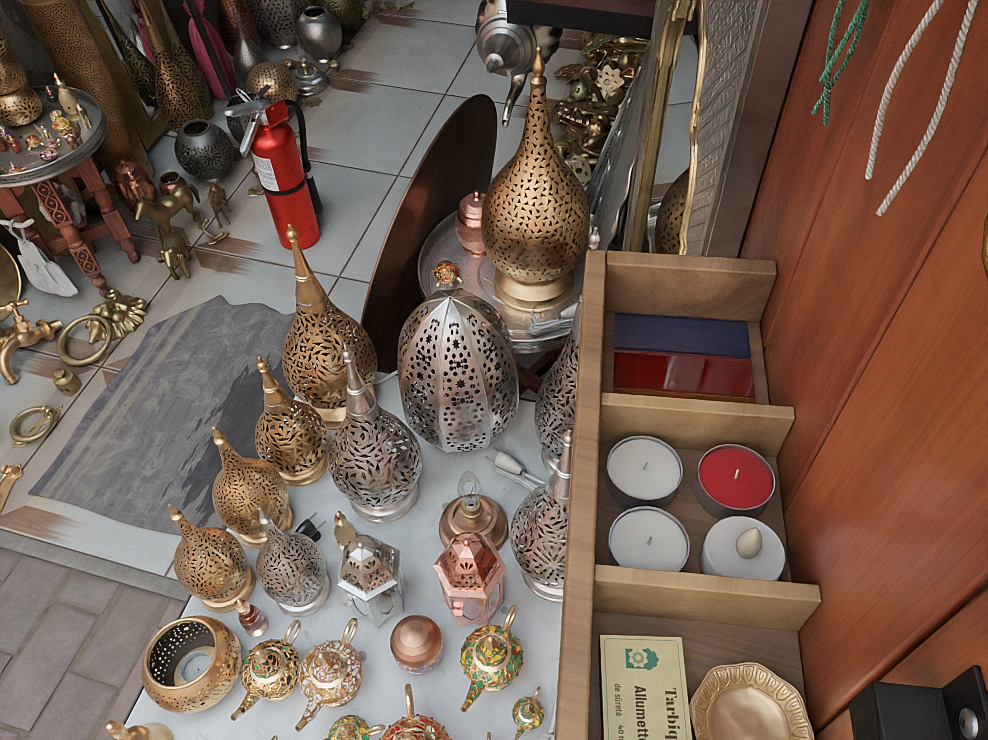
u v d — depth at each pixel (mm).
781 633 367
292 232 954
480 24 1133
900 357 279
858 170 335
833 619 325
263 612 1026
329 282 1900
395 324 1351
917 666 249
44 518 1522
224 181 2145
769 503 409
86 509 1531
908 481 265
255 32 2395
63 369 1674
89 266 1792
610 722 331
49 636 1381
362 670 978
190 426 1643
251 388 1701
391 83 2422
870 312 310
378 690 962
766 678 347
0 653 1365
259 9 2407
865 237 321
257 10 2413
